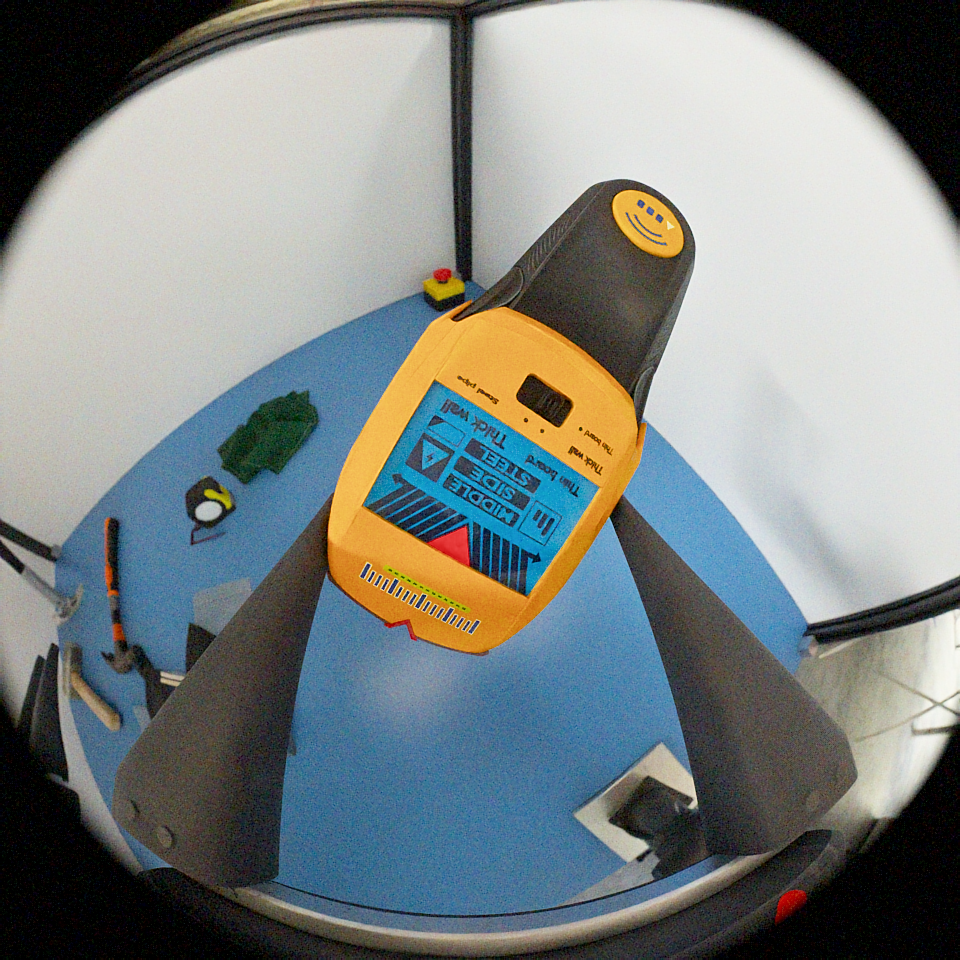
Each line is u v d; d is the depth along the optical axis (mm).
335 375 537
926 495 111
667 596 67
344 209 413
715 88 93
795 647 305
